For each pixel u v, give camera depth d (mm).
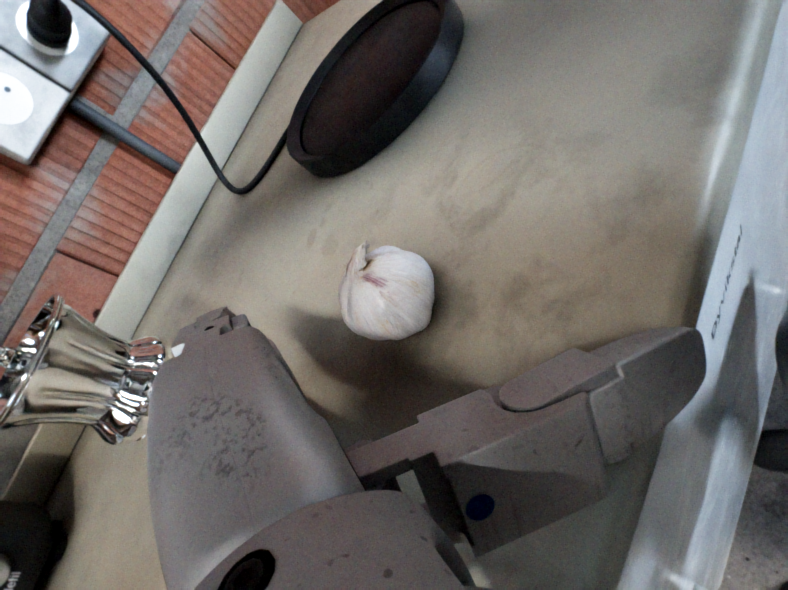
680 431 215
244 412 85
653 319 144
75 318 258
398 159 289
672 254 148
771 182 310
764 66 182
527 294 180
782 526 689
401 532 55
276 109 513
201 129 537
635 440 101
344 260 281
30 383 226
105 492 381
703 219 150
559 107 212
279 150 440
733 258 243
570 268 172
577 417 87
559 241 180
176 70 538
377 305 186
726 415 339
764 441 730
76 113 465
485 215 215
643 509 186
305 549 52
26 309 472
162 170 546
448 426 96
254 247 385
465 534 93
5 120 396
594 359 100
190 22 540
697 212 150
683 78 173
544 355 164
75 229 492
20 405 227
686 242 148
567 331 162
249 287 358
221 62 573
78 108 460
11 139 402
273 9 566
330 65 406
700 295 159
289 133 386
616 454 101
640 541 194
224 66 576
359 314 191
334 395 233
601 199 175
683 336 103
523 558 139
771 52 233
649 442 141
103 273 518
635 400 98
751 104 173
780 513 697
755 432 622
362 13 457
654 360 99
